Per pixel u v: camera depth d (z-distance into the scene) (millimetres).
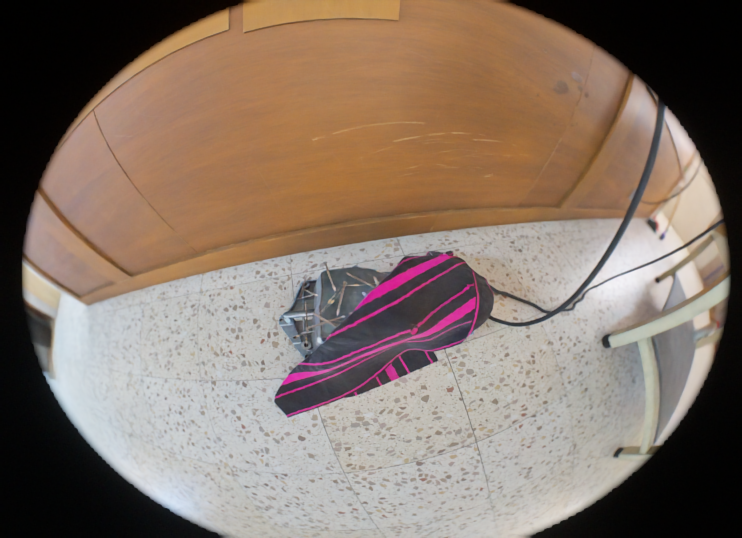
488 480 225
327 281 401
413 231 607
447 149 366
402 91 228
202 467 194
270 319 472
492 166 424
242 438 291
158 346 390
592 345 418
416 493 222
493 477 229
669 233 1111
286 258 571
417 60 164
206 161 257
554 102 213
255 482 208
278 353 427
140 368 333
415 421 349
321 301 382
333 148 323
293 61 138
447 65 172
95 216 187
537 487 158
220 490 150
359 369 401
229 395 354
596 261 607
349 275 410
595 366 376
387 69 182
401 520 152
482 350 439
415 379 406
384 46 134
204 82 113
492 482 217
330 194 431
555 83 157
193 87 111
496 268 568
